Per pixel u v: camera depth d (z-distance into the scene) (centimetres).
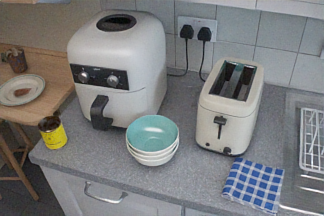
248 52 113.1
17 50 131.5
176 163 91.6
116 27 90.4
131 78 86.6
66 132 102.4
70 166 91.8
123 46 83.1
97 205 106.2
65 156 94.7
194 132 100.7
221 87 99.0
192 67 125.8
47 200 186.5
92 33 88.2
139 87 89.8
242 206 80.1
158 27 94.6
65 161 93.3
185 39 115.0
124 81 86.0
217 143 90.0
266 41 107.9
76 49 85.7
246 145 90.5
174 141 89.3
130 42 84.2
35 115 110.9
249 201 80.2
